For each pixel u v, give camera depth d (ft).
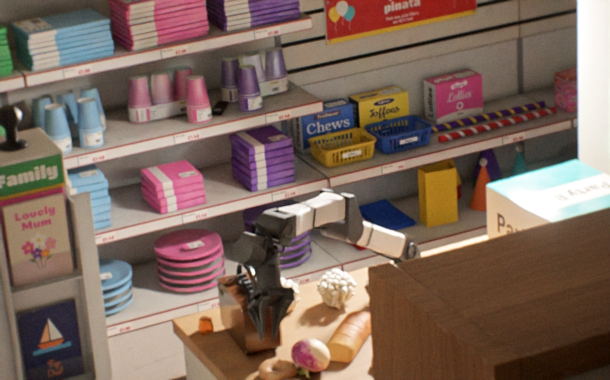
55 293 11.183
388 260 18.968
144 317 17.822
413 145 19.137
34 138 11.110
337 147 19.225
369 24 19.398
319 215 12.646
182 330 13.403
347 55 19.428
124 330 17.765
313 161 19.007
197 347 13.121
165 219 17.788
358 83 19.616
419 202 19.576
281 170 18.345
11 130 10.912
